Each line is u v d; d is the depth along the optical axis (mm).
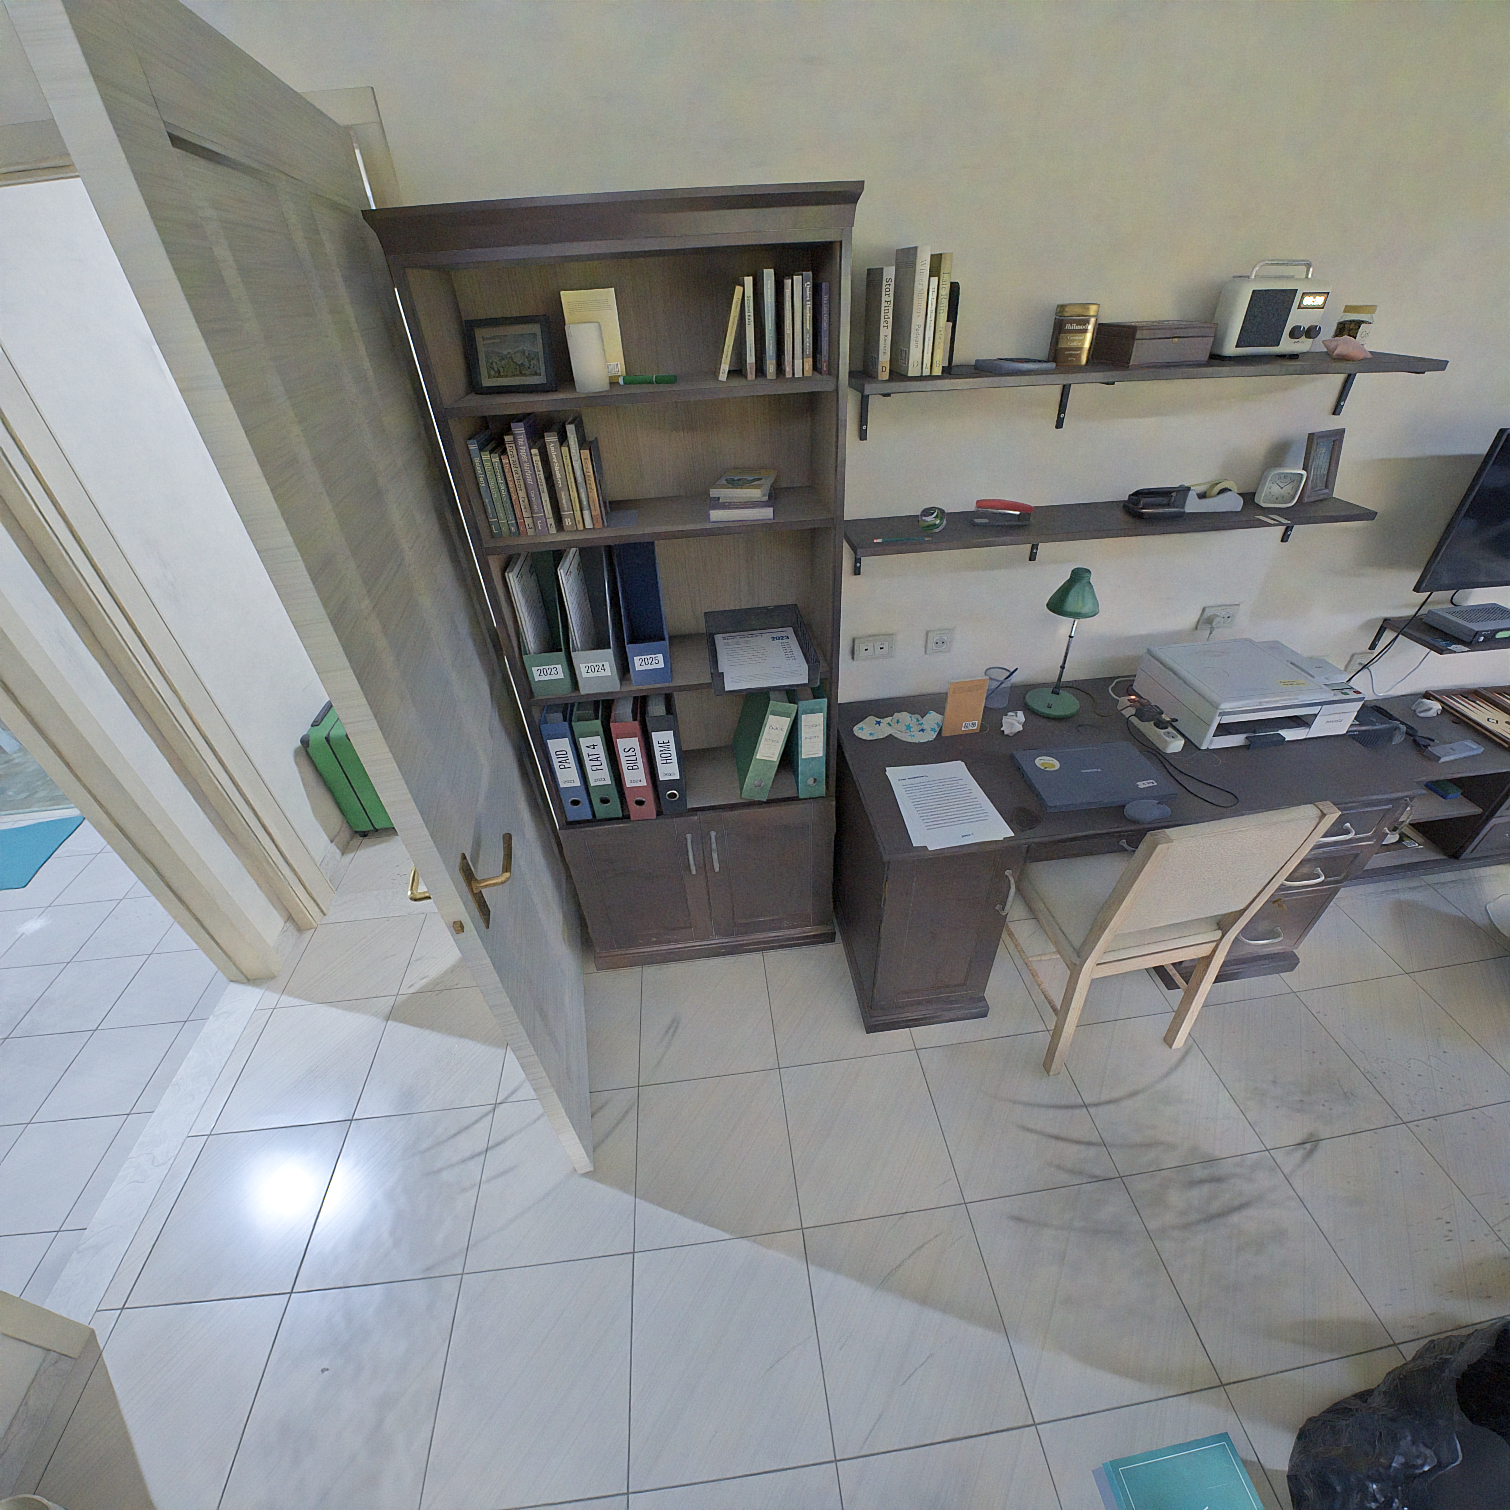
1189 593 1921
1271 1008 1907
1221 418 1624
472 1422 1266
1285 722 1711
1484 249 1444
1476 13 1186
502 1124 1749
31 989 2152
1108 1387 1264
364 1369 1336
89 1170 1673
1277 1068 1763
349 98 1105
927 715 1875
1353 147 1308
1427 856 2223
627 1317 1400
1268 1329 1317
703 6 1098
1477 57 1229
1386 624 2002
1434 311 1517
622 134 1191
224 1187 1636
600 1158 1671
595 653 1497
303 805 2428
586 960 2173
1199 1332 1323
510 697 1770
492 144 1177
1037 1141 1653
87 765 1609
